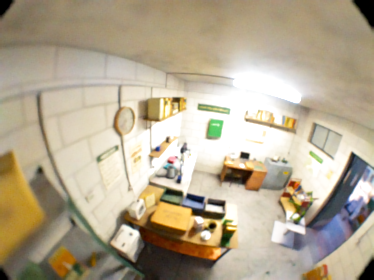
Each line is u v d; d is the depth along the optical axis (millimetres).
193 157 2947
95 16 234
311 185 1892
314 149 2037
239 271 1168
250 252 1480
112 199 1153
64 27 207
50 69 350
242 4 195
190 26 415
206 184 3370
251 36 391
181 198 1649
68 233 514
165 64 1297
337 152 1226
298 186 2085
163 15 325
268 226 1959
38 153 392
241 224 2121
